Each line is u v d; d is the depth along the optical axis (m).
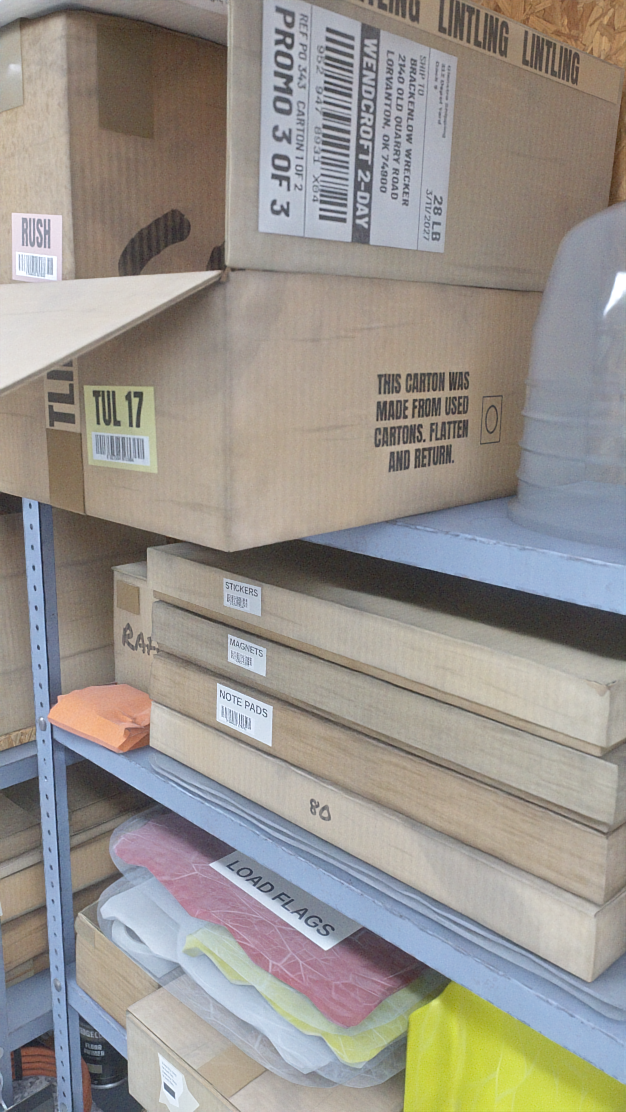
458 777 0.681
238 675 0.852
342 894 0.761
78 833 1.296
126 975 1.065
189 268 0.733
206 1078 0.880
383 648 0.706
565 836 0.624
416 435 0.662
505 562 0.597
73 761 1.167
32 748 1.141
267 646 0.808
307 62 0.526
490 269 0.691
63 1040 1.190
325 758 0.779
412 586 0.799
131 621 1.117
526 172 0.698
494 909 0.666
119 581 1.120
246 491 0.555
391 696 0.711
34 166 0.679
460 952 0.677
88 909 1.147
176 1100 0.921
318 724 0.779
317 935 0.933
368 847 0.751
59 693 1.122
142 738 1.002
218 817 0.872
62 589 1.184
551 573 0.574
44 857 1.147
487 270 0.688
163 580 0.910
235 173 0.507
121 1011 1.085
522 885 0.646
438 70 0.604
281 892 1.000
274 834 0.820
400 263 0.618
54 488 0.688
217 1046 0.920
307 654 0.777
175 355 0.562
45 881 1.155
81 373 0.639
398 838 0.725
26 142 0.682
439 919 0.702
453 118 0.625
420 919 0.711
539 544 0.589
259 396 0.551
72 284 0.616
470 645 0.646
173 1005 0.977
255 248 0.528
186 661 0.913
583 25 0.812
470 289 0.680
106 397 0.619
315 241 0.559
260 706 0.827
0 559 1.122
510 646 0.641
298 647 0.783
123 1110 1.496
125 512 0.627
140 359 0.588
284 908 0.974
